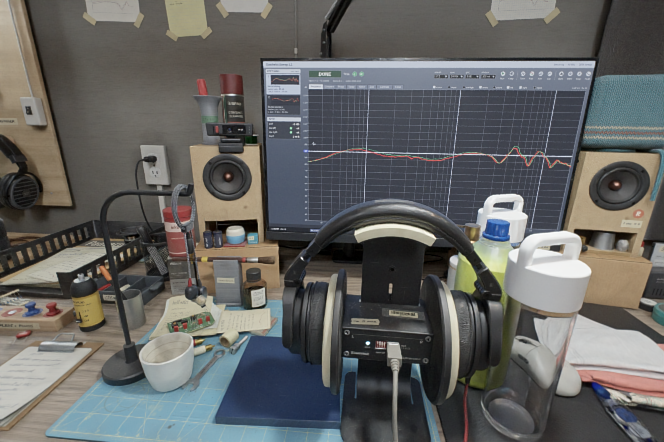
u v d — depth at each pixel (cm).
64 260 78.7
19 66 84.8
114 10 81.6
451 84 56.5
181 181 93.8
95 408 39.5
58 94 89.3
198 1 79.3
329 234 32.7
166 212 61.6
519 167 59.1
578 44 75.3
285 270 79.1
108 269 75.6
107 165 94.3
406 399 41.2
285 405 39.0
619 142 58.8
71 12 82.7
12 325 54.0
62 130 92.3
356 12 77.2
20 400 40.1
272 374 43.8
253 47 81.5
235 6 79.0
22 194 88.7
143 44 83.5
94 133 91.8
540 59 54.4
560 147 57.6
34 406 39.8
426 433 36.6
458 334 30.8
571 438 36.6
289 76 58.4
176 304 58.8
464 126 58.1
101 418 38.2
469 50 77.6
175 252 64.0
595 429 37.7
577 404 41.1
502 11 74.6
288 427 37.4
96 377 44.8
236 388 41.4
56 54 86.1
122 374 43.3
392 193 62.3
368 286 38.9
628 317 60.7
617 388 42.3
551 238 31.0
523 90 55.8
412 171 60.9
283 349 48.8
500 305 32.8
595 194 61.2
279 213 65.3
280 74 58.5
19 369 45.3
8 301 62.4
